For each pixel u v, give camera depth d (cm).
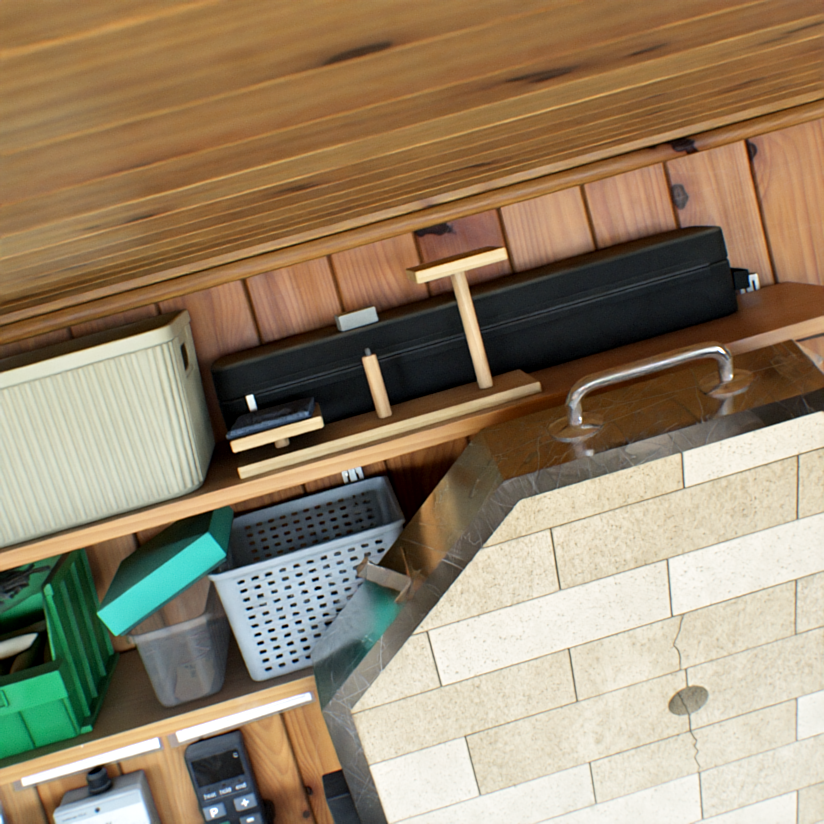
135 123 35.5
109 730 126.7
